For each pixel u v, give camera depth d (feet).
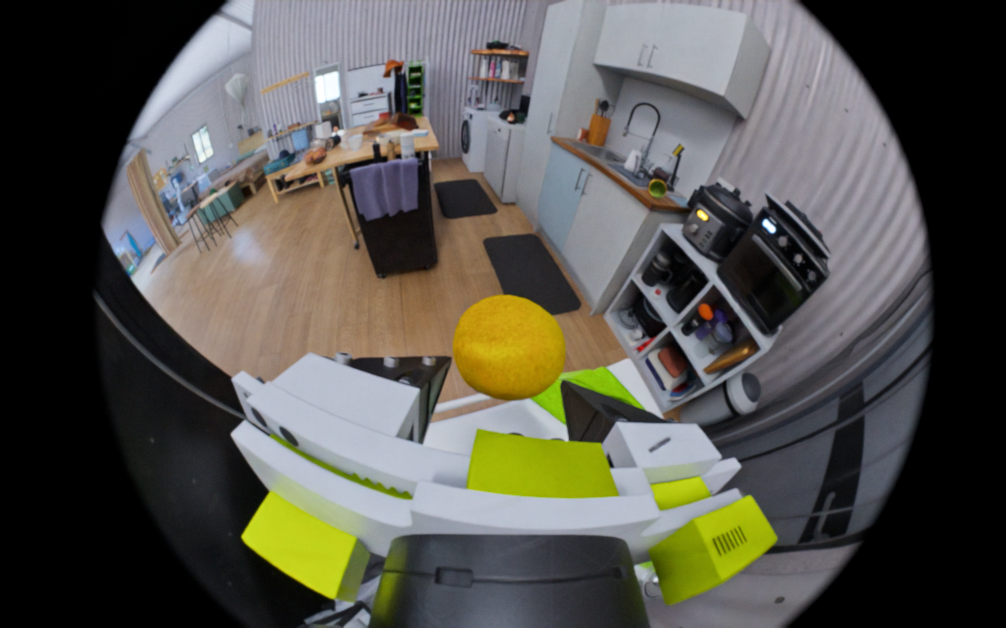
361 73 5.654
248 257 5.074
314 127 6.531
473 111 7.443
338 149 3.246
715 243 2.729
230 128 6.101
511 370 0.321
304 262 5.257
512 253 6.333
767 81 1.179
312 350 3.869
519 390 0.332
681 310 3.717
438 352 4.355
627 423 0.237
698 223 2.811
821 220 1.432
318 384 0.174
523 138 6.214
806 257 1.376
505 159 6.669
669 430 0.231
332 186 8.161
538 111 5.036
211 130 4.803
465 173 9.479
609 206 3.944
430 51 6.064
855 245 0.922
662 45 1.916
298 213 6.743
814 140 1.013
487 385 0.347
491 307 0.387
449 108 8.628
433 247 5.036
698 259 2.900
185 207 6.038
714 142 2.722
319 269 5.175
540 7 3.965
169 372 0.305
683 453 0.194
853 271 1.031
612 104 4.377
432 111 8.451
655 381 4.274
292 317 4.200
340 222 6.502
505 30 6.017
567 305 5.423
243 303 4.072
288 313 4.236
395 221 4.181
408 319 4.693
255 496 0.583
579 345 4.860
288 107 5.048
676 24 1.419
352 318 4.488
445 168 9.705
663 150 3.823
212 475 0.354
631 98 3.916
